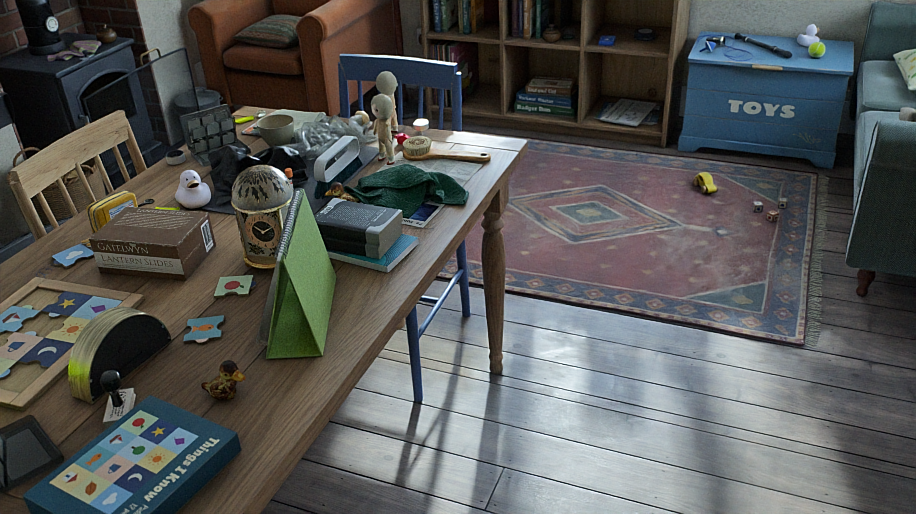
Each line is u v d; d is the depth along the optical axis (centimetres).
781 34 383.3
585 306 286.1
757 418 237.0
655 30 383.8
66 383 146.6
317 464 229.7
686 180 359.1
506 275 303.4
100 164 216.4
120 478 121.2
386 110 206.6
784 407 240.3
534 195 354.0
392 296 164.6
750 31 387.7
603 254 312.3
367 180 200.2
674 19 356.3
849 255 274.3
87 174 316.5
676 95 396.1
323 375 145.3
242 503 121.7
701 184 350.3
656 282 295.3
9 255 259.8
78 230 192.9
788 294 285.6
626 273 300.9
